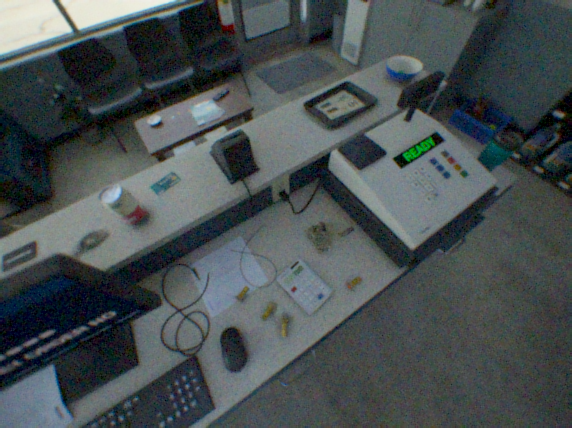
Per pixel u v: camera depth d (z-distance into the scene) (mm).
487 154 810
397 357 1358
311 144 790
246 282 732
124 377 617
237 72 3010
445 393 1259
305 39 3197
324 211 850
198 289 728
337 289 708
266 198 827
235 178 714
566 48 1661
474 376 1289
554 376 1265
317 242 790
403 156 722
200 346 641
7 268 607
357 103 882
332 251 771
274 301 700
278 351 632
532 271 1564
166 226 655
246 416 1254
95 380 605
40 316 393
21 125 2181
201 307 701
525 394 1234
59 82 2123
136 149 2375
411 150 733
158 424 553
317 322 664
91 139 2367
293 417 1242
